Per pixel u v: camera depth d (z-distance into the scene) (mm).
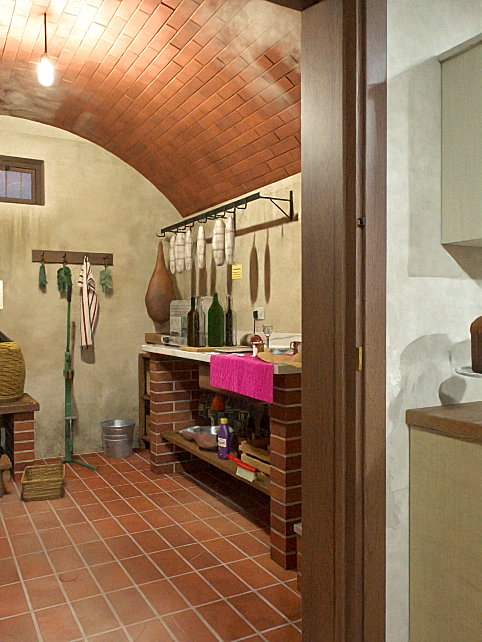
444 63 1596
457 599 1425
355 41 1456
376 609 1498
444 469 1456
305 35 1651
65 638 1918
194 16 2582
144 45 2924
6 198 4284
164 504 3264
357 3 1454
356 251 1465
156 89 3328
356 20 1453
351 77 1472
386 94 1486
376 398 1486
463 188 1543
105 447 4331
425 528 1516
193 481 3710
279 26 2446
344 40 1486
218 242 3507
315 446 1632
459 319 1661
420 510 1531
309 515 1663
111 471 3951
